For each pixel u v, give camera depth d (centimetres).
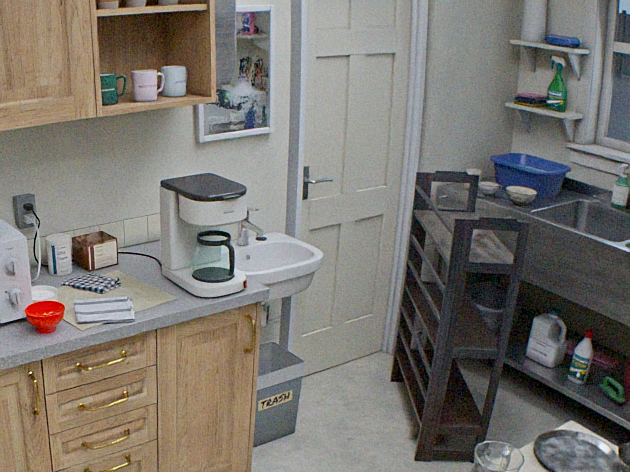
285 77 277.6
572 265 272.8
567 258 274.3
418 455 289.1
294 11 271.8
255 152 286.4
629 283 248.3
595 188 305.7
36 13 199.7
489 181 339.4
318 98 297.2
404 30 299.0
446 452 285.5
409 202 333.8
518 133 342.4
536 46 300.3
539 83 320.9
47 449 229.7
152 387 236.4
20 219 253.6
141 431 243.1
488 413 272.6
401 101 314.4
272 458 302.9
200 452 257.6
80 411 229.7
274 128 285.4
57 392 222.7
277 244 294.6
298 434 316.6
